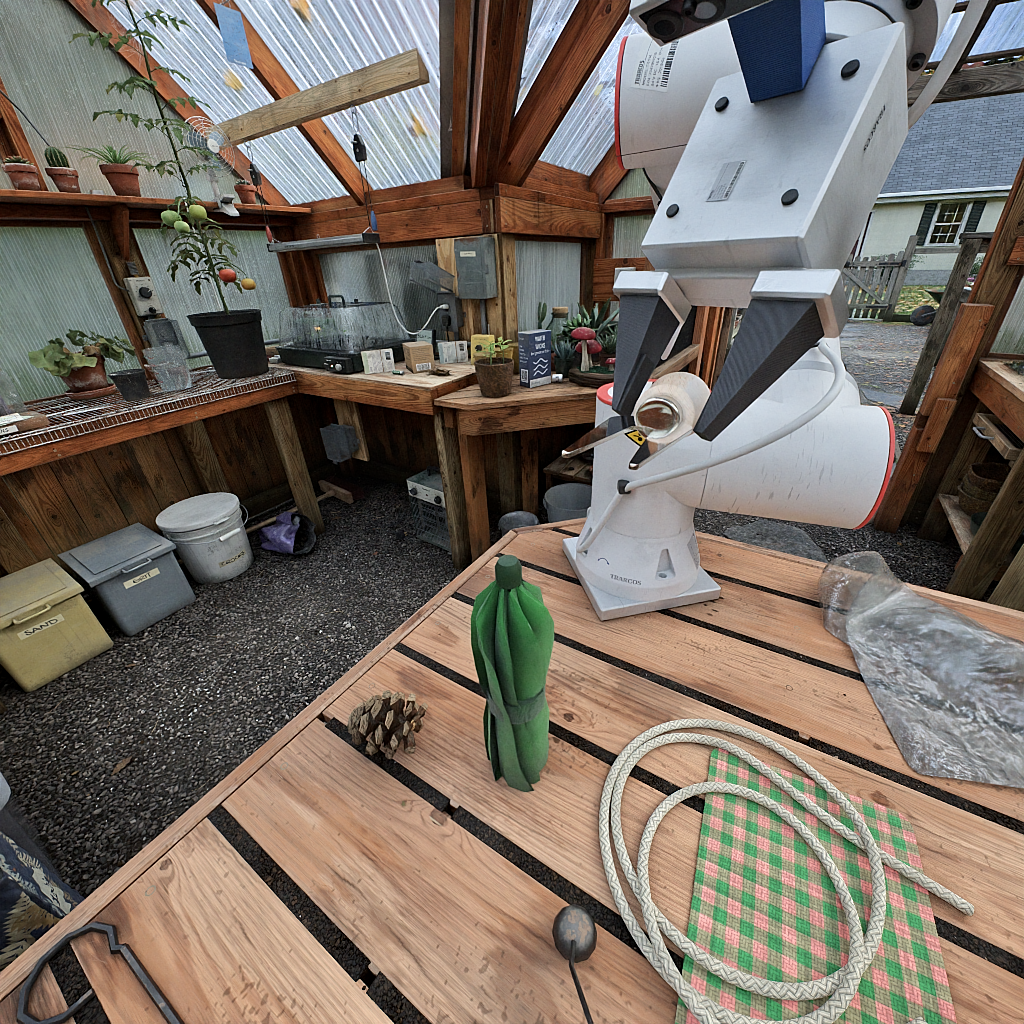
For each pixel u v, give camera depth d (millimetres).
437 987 239
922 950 241
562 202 1842
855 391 412
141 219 1628
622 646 451
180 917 268
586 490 1979
